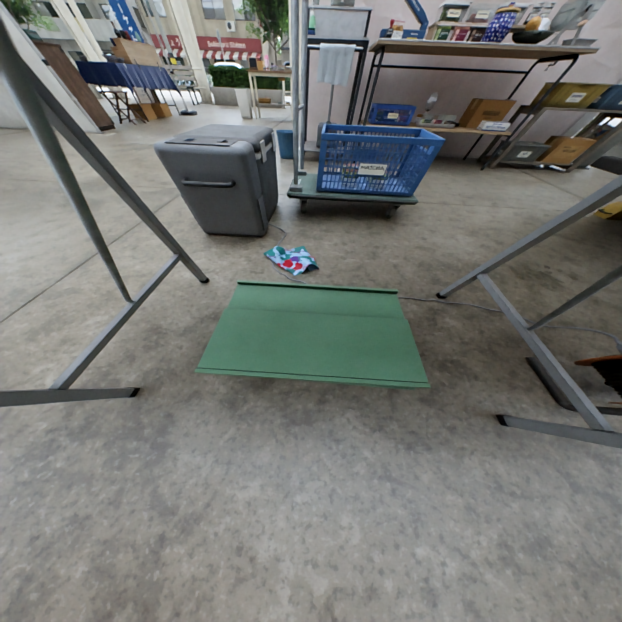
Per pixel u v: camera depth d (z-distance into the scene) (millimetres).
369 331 474
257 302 539
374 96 1811
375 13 1408
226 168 634
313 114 1952
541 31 1175
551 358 373
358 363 418
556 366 362
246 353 425
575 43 1185
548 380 497
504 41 1479
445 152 2177
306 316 498
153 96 3846
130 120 2958
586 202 343
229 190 707
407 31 1313
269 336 456
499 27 1199
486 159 2001
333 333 467
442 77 1665
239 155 596
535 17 1164
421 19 1276
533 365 530
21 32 1778
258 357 420
